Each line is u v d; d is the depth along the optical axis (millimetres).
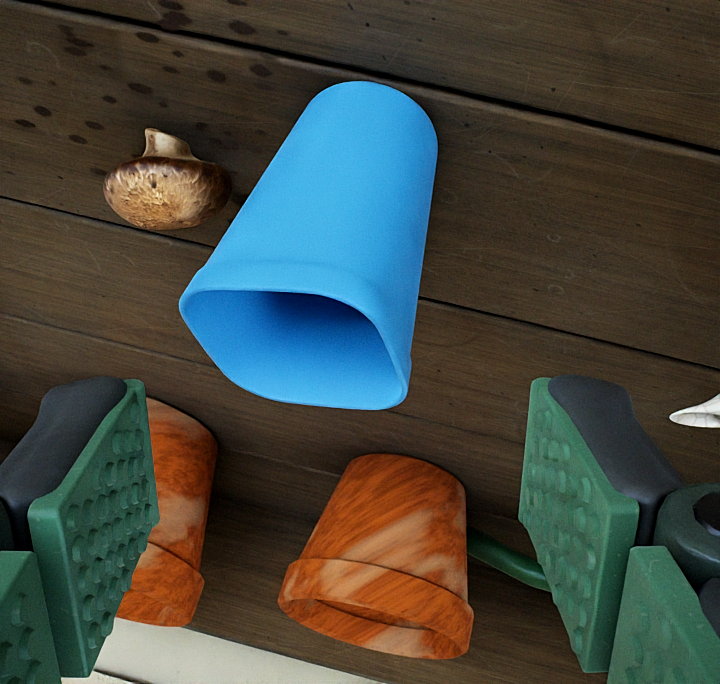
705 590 71
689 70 237
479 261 337
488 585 671
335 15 252
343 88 265
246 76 282
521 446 473
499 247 327
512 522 577
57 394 107
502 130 275
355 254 217
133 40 280
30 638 74
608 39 235
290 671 658
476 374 415
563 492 100
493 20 239
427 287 362
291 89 282
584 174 282
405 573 459
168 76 291
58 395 107
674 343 352
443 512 501
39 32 287
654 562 75
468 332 385
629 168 275
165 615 559
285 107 290
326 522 505
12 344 527
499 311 364
